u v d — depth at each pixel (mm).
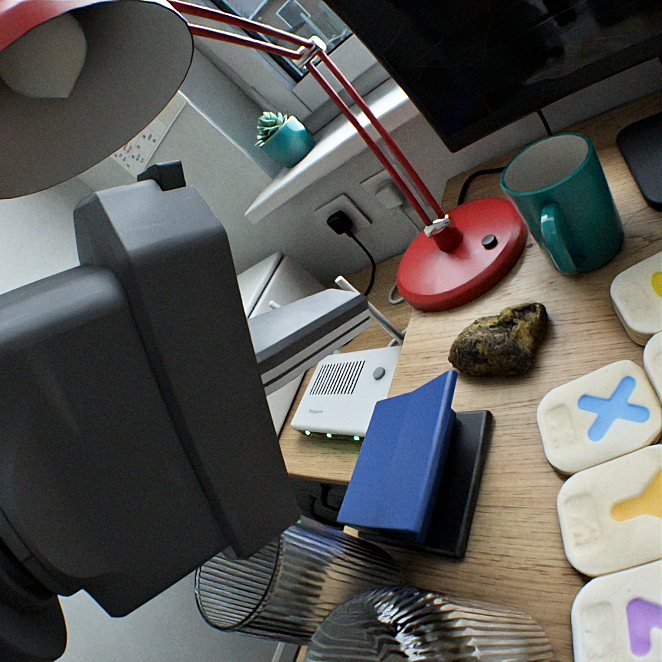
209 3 556
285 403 680
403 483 230
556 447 229
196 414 85
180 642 830
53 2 87
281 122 605
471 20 254
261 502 104
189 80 624
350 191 690
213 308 83
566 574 183
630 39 215
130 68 187
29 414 60
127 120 208
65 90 143
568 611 168
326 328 130
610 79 374
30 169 182
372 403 498
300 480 684
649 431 188
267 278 704
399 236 744
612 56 234
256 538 105
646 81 352
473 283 373
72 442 67
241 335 90
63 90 142
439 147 559
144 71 190
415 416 263
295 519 116
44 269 804
